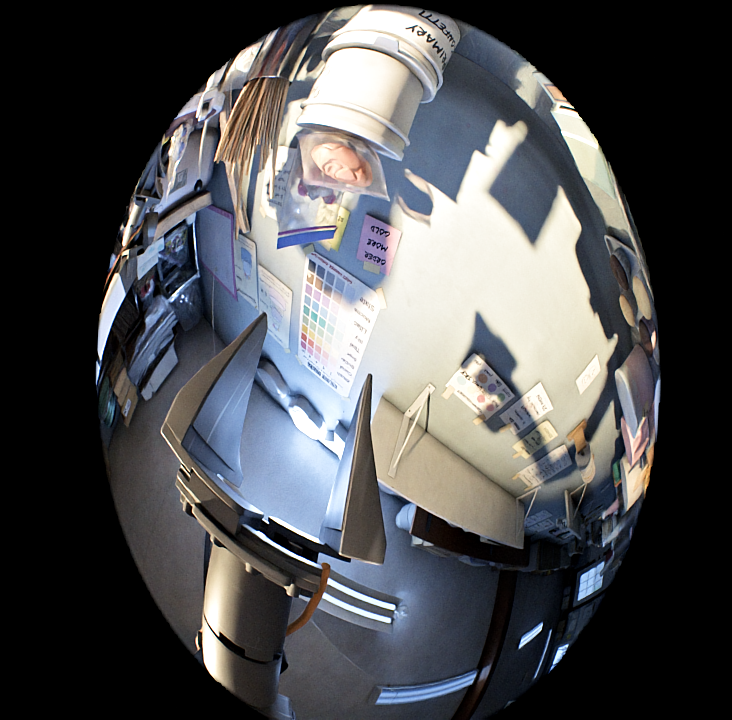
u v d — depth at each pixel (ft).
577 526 1.484
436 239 1.136
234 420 0.290
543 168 0.440
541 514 2.414
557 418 1.332
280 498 2.960
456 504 1.910
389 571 3.054
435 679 1.380
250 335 0.274
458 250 1.112
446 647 2.084
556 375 1.150
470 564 3.368
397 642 2.097
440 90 0.457
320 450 3.842
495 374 1.464
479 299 1.229
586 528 2.046
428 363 1.743
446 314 1.416
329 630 1.919
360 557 0.191
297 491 3.194
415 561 3.348
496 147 0.569
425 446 2.151
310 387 2.813
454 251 1.128
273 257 1.727
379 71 0.215
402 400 2.153
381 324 1.719
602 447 0.992
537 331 1.093
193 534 1.491
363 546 0.200
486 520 1.941
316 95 0.279
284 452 3.444
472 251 1.069
